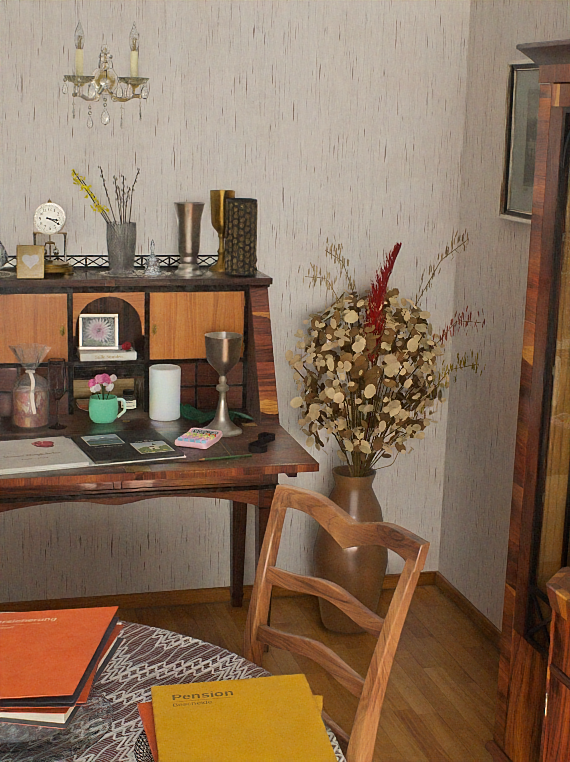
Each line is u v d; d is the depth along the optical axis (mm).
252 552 4492
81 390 4161
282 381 4379
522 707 2956
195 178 4140
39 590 4309
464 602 4431
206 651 2231
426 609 4471
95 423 3830
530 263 2850
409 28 4222
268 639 2472
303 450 3596
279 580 2469
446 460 4600
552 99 2720
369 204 4322
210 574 4467
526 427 2896
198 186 4149
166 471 3352
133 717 1987
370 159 4287
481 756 3442
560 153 2695
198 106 4090
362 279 4375
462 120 4345
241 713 1847
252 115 4144
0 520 4218
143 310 3922
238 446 3618
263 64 4117
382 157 4297
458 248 4431
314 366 4146
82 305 3867
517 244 3963
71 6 3914
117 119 4030
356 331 3906
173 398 3882
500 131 4059
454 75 4301
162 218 4140
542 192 2780
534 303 2836
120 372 3940
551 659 2372
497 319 4128
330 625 4247
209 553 4448
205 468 3387
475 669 3992
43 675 1817
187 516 4395
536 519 2867
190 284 3907
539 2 3756
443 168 4365
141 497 3839
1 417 3868
